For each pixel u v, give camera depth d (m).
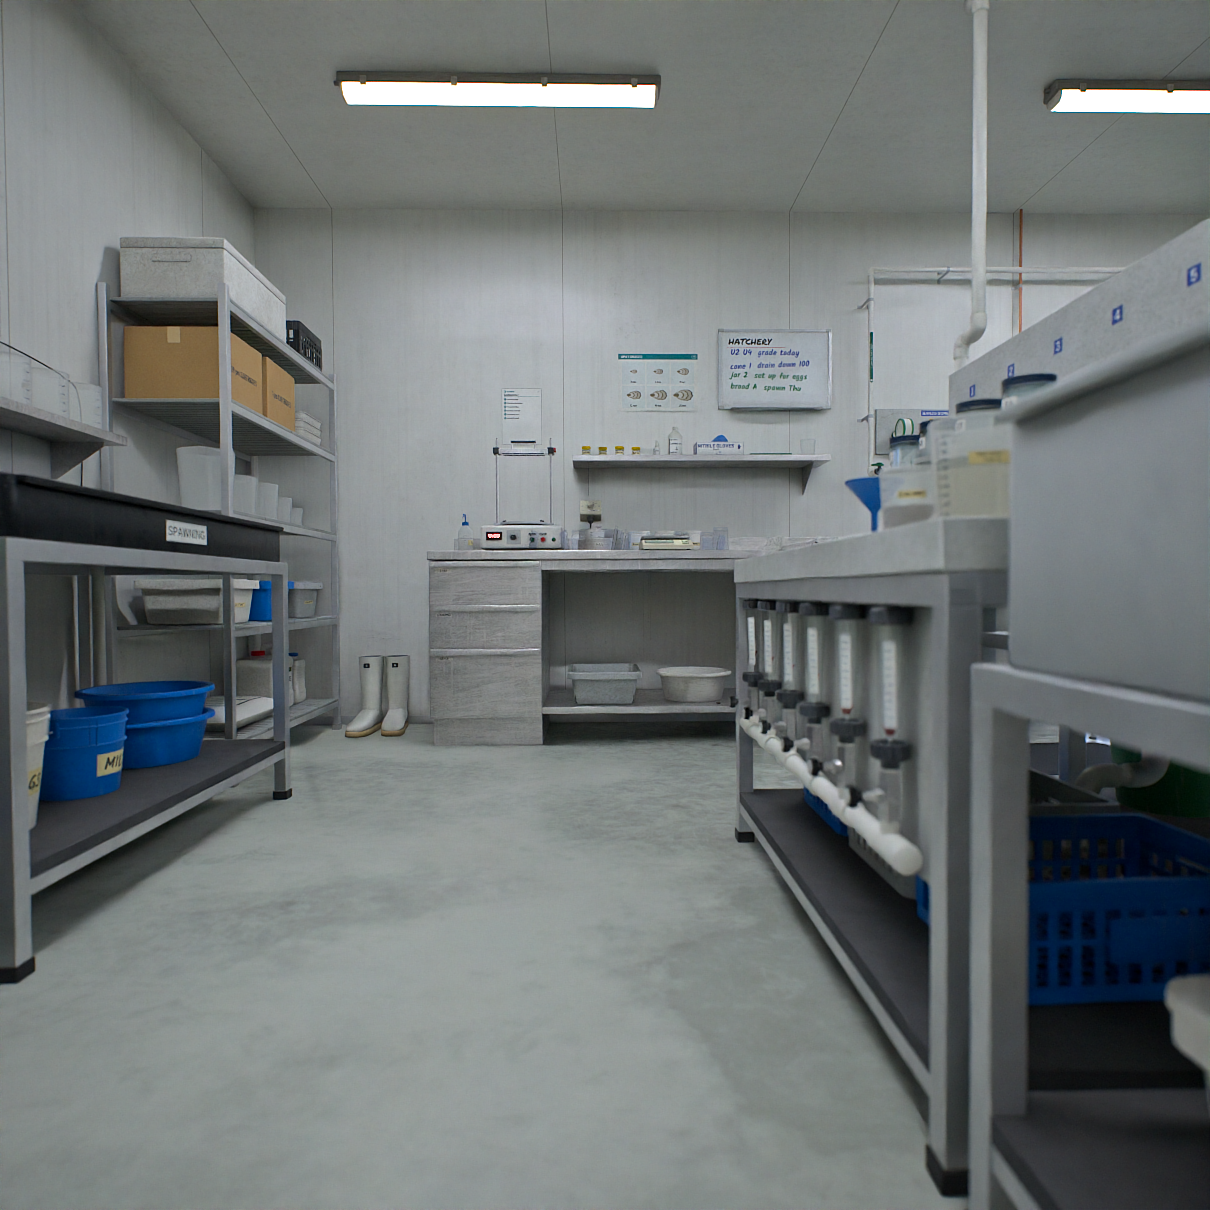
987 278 4.187
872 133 3.445
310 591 3.789
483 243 4.116
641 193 3.954
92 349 2.753
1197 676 0.542
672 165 3.695
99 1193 0.917
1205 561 0.534
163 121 3.220
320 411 4.113
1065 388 0.664
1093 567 0.654
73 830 1.657
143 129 3.076
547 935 1.595
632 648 4.182
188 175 3.418
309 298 4.099
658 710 3.519
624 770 3.055
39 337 2.489
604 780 2.896
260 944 1.562
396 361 4.118
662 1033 1.241
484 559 3.456
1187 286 1.319
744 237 4.149
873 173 3.776
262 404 3.230
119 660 2.899
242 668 3.513
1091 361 1.573
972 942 0.835
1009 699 0.758
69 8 2.644
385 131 3.411
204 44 2.866
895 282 4.175
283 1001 1.344
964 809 0.898
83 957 1.510
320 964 1.476
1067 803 1.424
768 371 4.155
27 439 2.433
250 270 3.067
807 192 3.952
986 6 2.094
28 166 2.446
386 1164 0.960
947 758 0.896
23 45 2.428
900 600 1.025
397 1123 1.034
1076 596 0.677
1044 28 2.806
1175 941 1.052
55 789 1.889
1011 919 0.800
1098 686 0.640
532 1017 1.289
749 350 4.150
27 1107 1.071
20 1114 1.057
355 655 4.146
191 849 2.142
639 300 4.143
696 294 4.150
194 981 1.415
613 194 3.962
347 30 2.797
